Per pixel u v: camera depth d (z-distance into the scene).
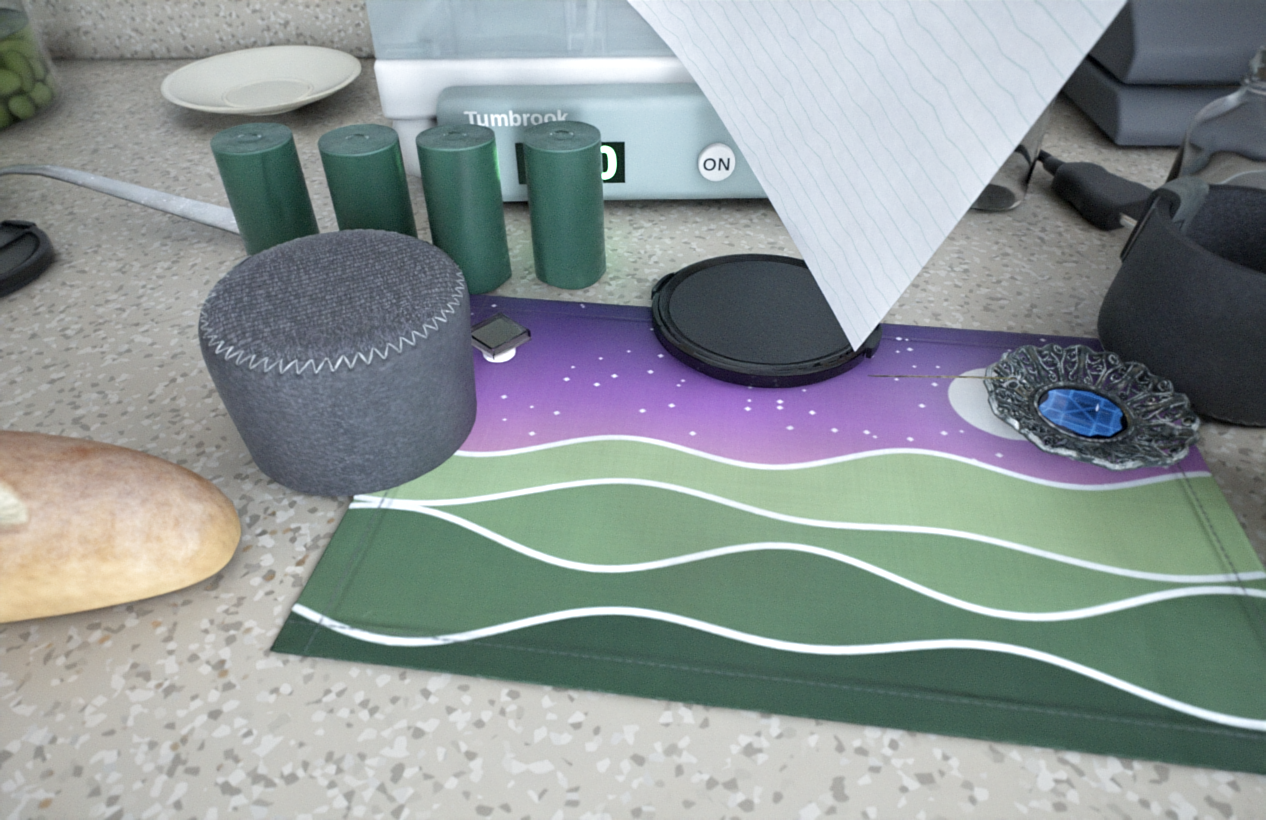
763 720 0.202
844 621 0.222
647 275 0.363
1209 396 0.277
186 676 0.213
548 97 0.374
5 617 0.218
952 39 0.215
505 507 0.255
